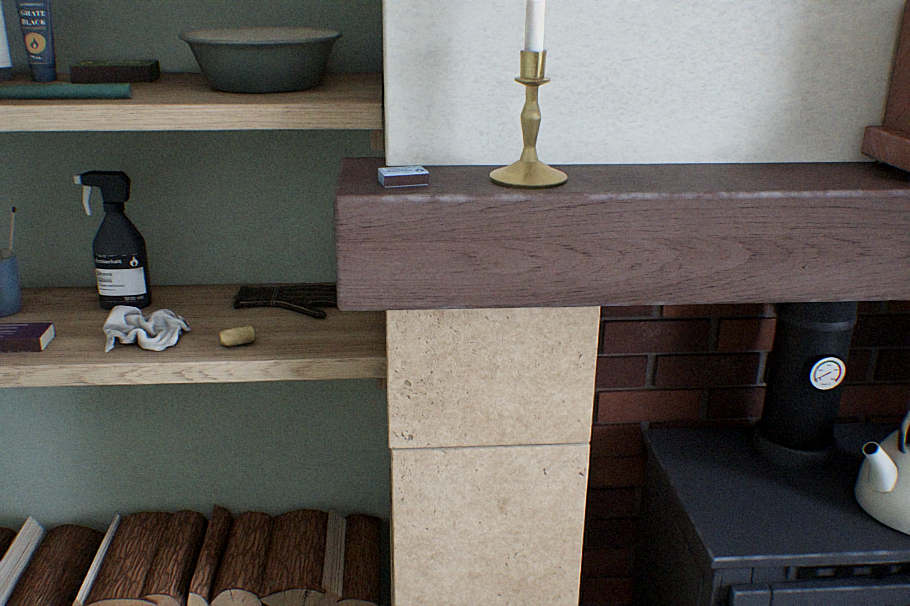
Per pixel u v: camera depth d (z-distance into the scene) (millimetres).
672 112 1129
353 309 1035
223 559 1670
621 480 1820
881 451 1407
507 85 1101
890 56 1123
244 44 1215
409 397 1244
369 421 1768
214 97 1249
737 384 1754
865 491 1472
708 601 1415
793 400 1566
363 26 1493
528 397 1258
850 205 1032
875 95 1140
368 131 1558
